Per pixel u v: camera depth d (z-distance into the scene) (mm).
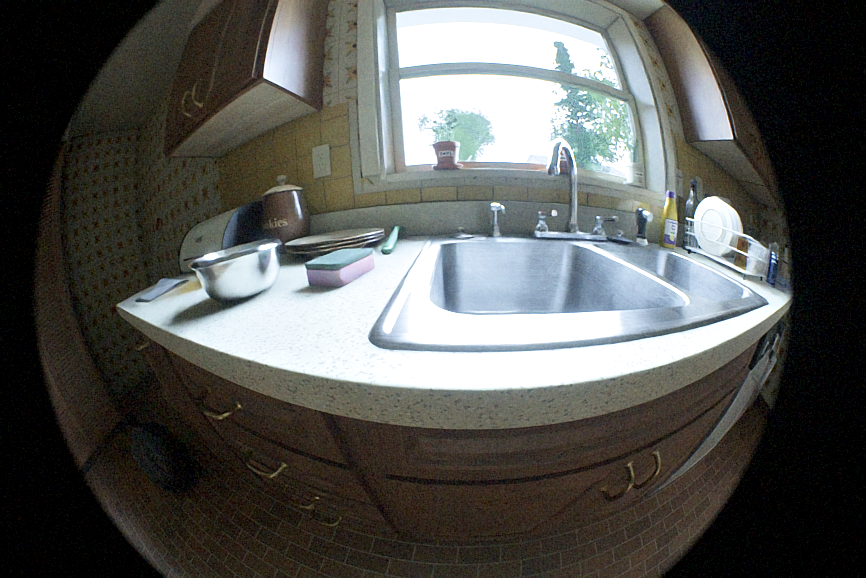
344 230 682
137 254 1049
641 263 456
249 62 285
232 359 144
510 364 125
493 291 568
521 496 222
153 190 867
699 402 125
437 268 365
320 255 501
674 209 402
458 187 638
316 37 439
